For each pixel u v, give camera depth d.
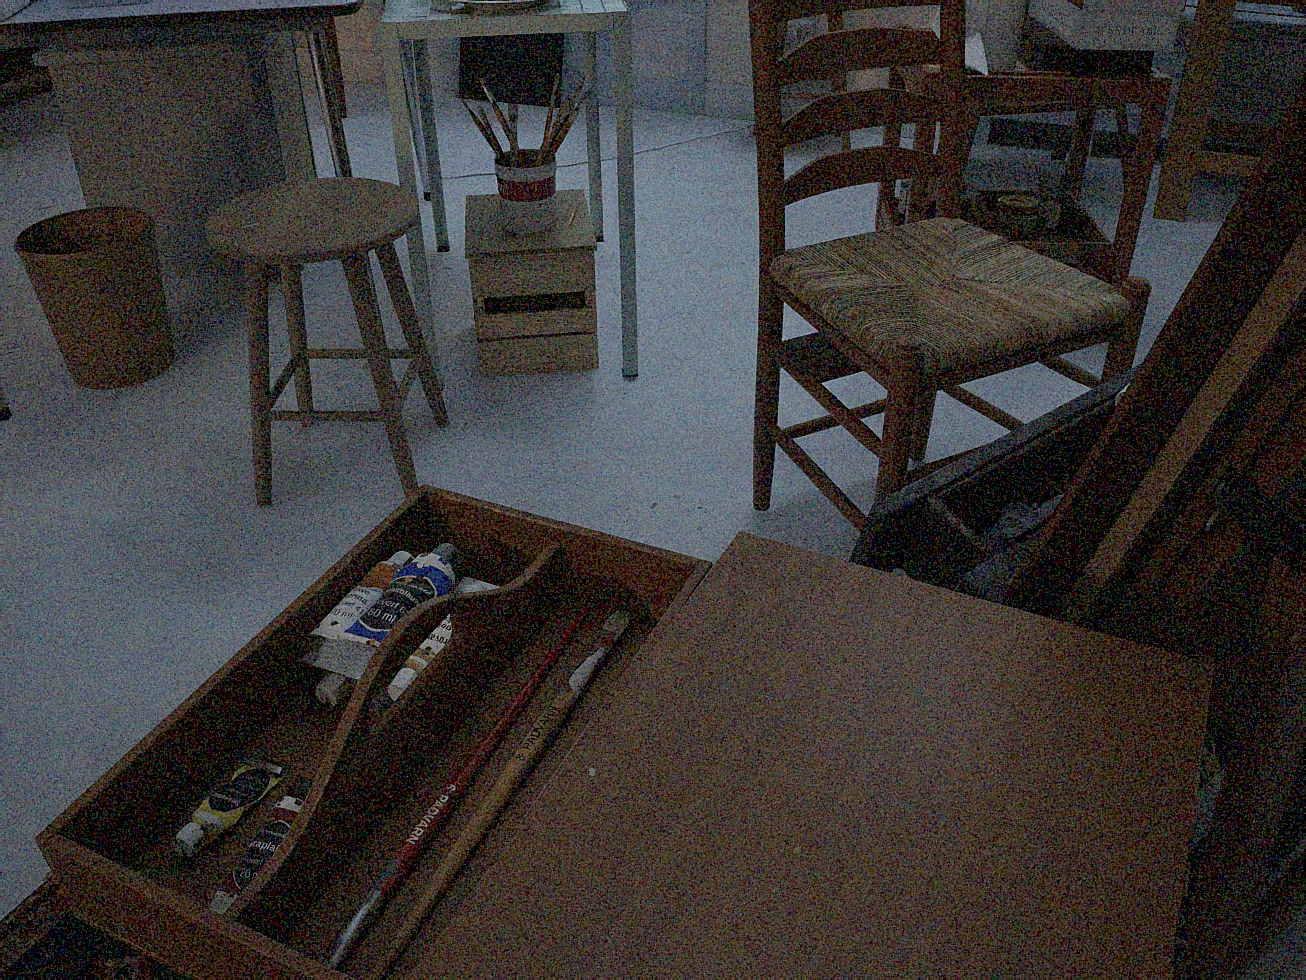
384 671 0.586
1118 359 1.556
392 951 0.544
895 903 0.477
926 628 0.623
